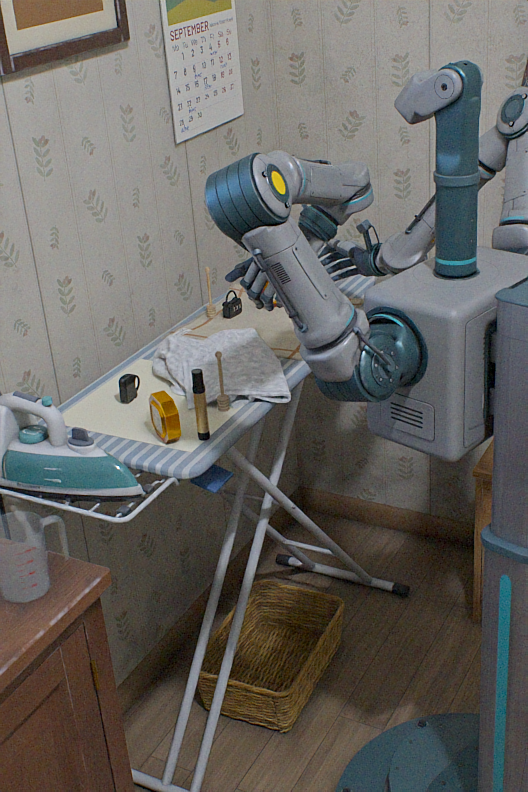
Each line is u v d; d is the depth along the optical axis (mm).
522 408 1423
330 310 1352
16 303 1838
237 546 2754
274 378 1839
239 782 2152
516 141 1740
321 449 2948
